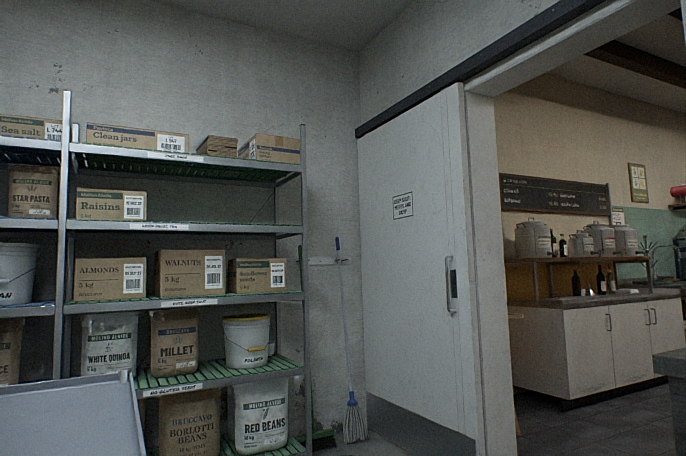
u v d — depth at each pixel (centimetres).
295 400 282.5
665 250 513.0
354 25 298.2
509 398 221.9
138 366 239.1
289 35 308.3
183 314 225.6
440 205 237.6
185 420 210.8
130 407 82.5
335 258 305.5
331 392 294.9
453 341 226.1
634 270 478.5
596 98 480.1
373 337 296.1
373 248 298.6
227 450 231.7
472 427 212.8
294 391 282.8
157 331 215.7
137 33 260.4
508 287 384.9
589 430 286.6
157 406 244.4
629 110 509.3
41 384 96.6
